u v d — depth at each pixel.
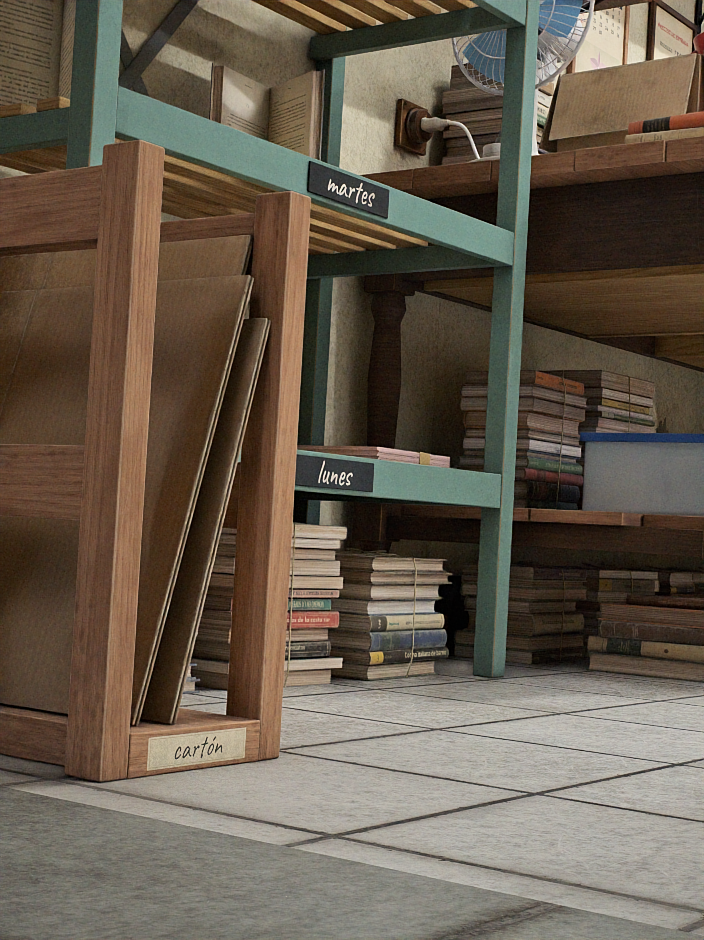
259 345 1.399
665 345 3.558
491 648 2.359
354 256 2.535
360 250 2.538
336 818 1.136
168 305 1.447
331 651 2.217
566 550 3.402
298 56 2.606
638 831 1.153
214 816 1.118
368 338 2.786
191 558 1.362
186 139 1.782
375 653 2.192
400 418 2.873
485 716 1.842
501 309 2.387
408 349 2.889
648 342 3.547
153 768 1.279
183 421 1.382
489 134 2.857
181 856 0.978
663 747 1.648
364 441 2.783
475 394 2.783
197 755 1.322
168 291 1.454
